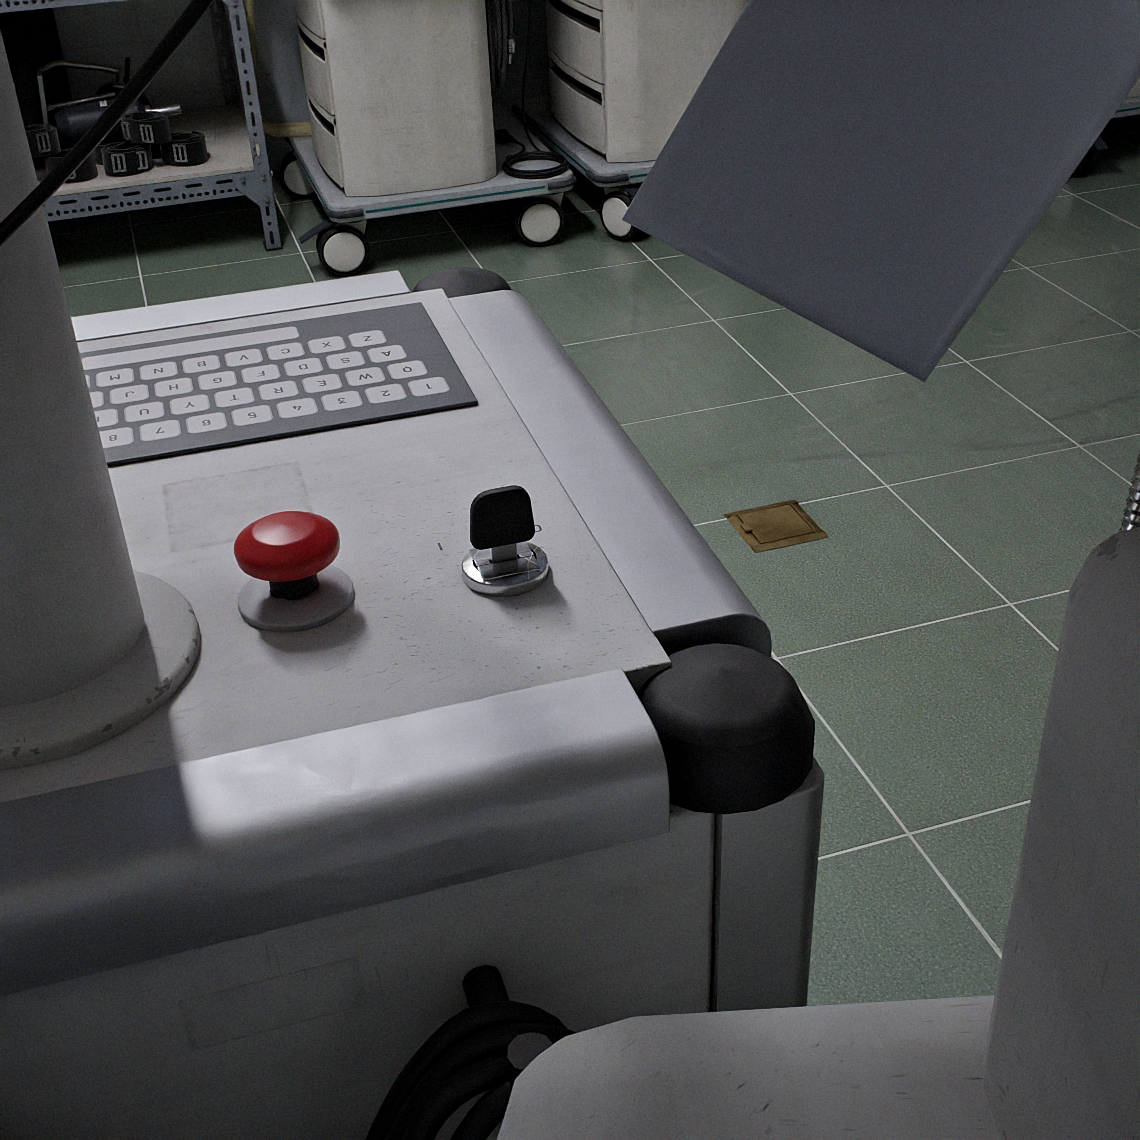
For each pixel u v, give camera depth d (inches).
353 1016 19.43
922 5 18.93
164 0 153.42
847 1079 12.55
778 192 19.73
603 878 19.48
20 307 16.67
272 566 20.35
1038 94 20.11
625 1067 12.87
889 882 69.19
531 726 18.77
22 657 18.49
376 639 20.60
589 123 142.09
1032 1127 11.15
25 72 136.79
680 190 19.28
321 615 20.93
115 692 19.18
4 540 17.61
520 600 21.31
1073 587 9.93
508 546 21.67
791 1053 12.90
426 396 26.94
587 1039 13.42
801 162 19.60
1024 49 19.69
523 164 141.58
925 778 75.31
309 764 18.29
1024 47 19.67
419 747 18.50
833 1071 12.62
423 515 23.47
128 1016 18.21
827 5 18.55
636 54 135.16
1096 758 9.40
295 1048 19.42
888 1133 12.08
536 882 19.14
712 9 134.99
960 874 69.48
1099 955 9.53
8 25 147.40
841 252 20.54
